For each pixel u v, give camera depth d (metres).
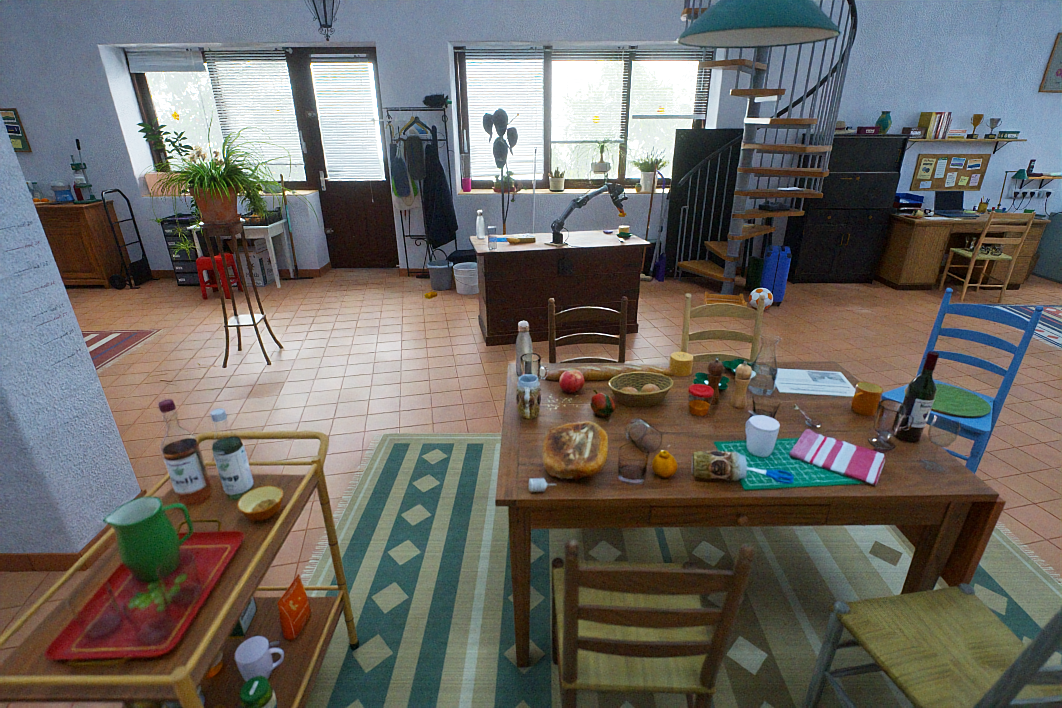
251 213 5.856
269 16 5.201
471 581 2.132
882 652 1.357
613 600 1.515
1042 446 2.990
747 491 1.482
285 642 1.622
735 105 5.562
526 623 1.706
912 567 1.678
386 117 5.453
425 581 2.132
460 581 2.132
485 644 1.875
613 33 5.289
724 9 1.293
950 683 1.285
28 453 1.963
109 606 1.144
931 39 5.331
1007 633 1.404
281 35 5.268
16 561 2.159
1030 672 0.995
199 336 4.554
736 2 1.283
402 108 5.348
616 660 1.342
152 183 5.867
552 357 2.565
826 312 5.062
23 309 1.934
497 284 4.158
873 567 2.188
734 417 1.848
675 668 1.322
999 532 2.368
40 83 5.414
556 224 4.141
